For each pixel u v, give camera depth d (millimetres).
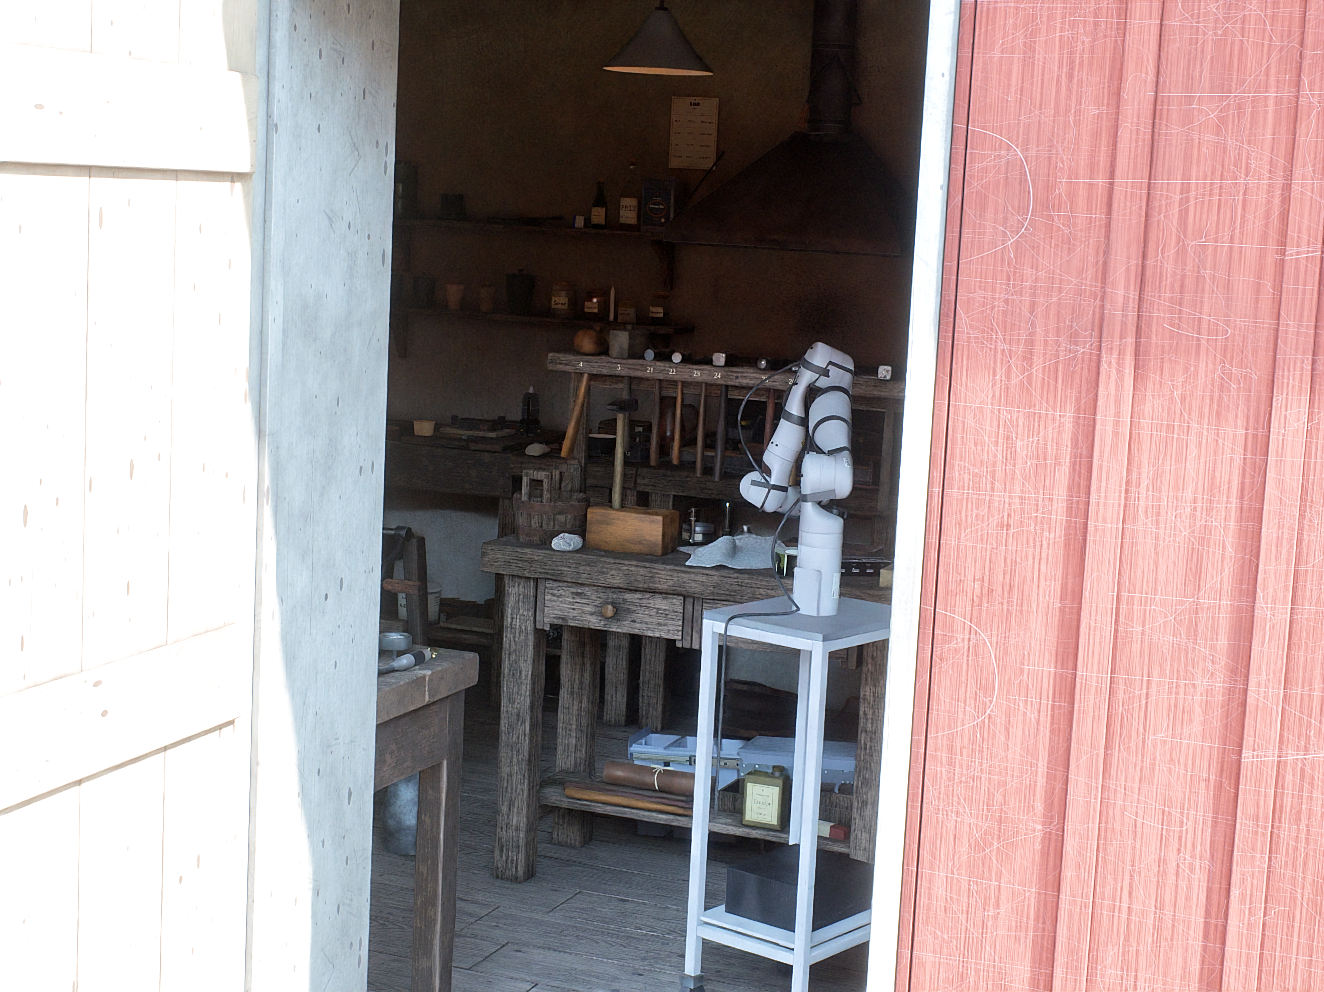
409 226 7993
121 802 2833
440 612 7783
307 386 3233
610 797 5543
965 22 2630
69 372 2642
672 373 5561
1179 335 2576
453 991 4793
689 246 7618
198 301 2894
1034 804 2700
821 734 4464
